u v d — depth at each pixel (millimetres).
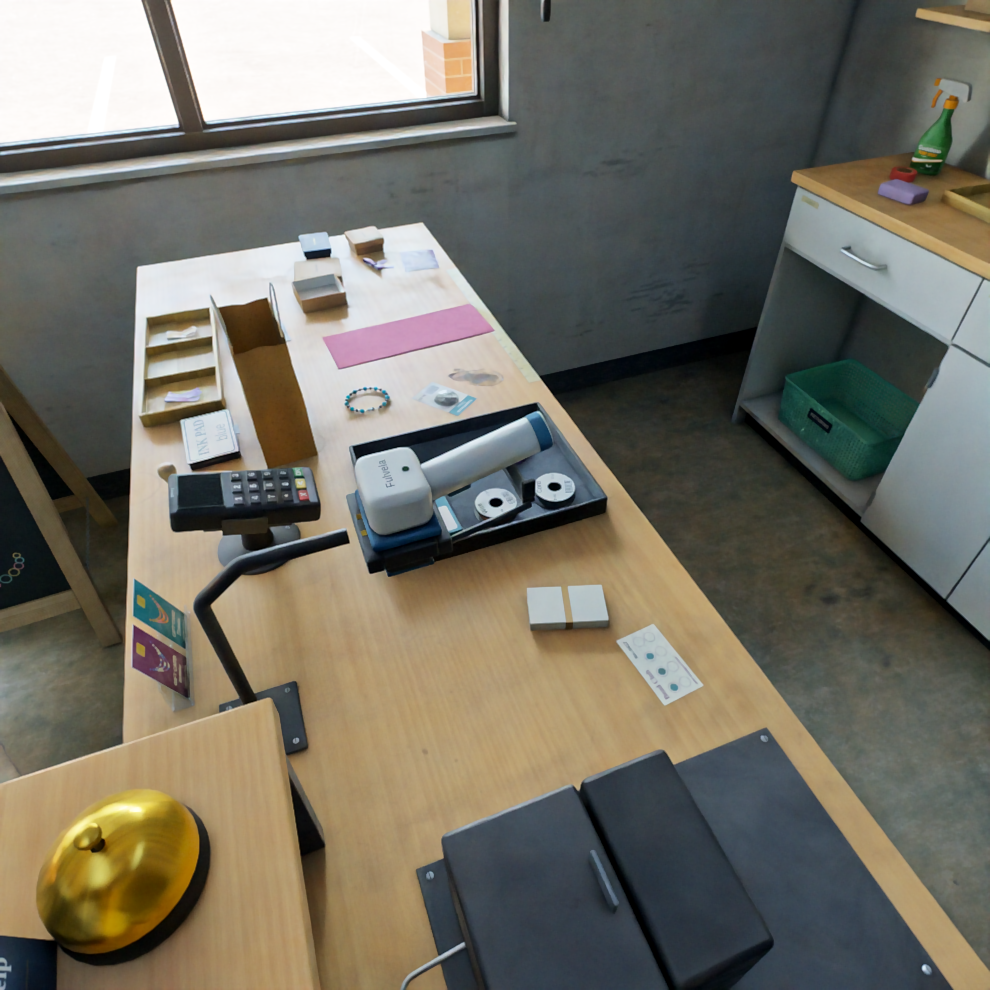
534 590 794
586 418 2563
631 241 2355
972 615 1740
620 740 673
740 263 2594
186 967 363
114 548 2101
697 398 2651
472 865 464
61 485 1948
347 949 546
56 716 1689
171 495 770
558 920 439
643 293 2520
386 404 1092
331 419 1064
